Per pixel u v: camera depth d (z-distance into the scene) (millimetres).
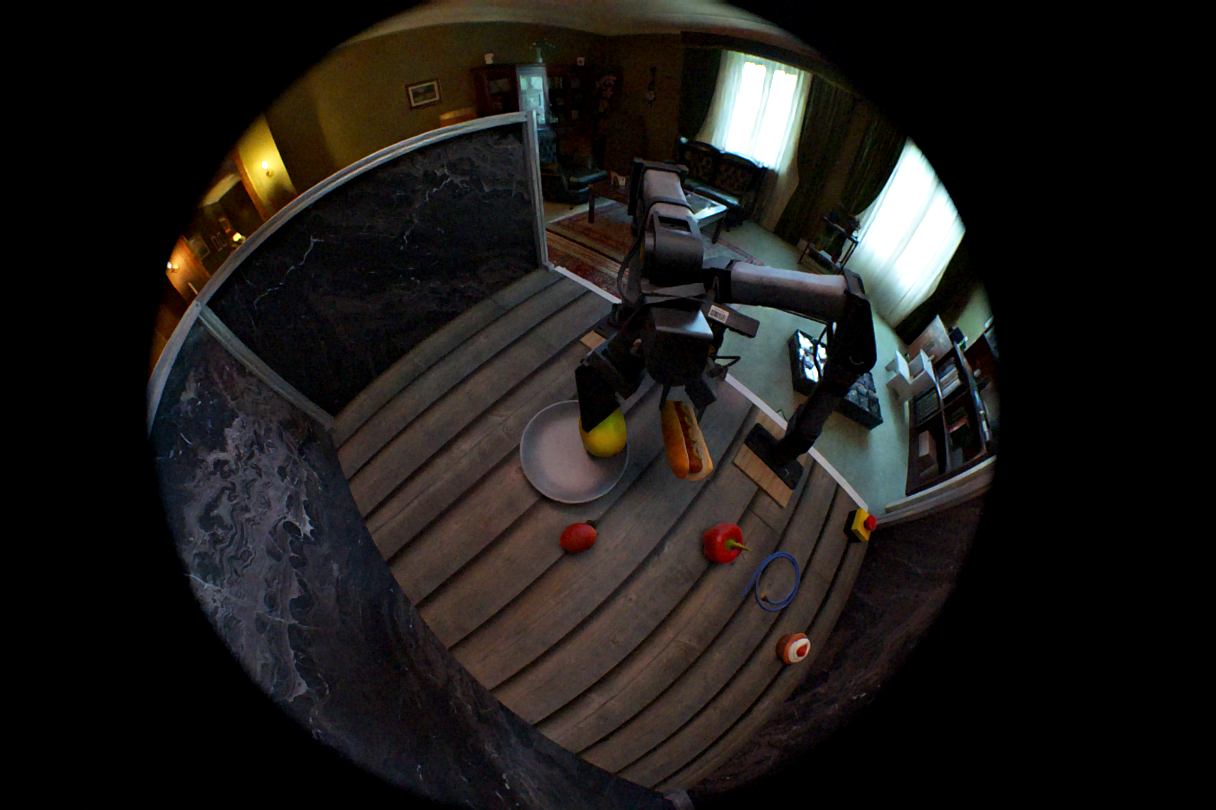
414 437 592
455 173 467
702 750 198
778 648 309
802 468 505
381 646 236
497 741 190
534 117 442
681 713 272
